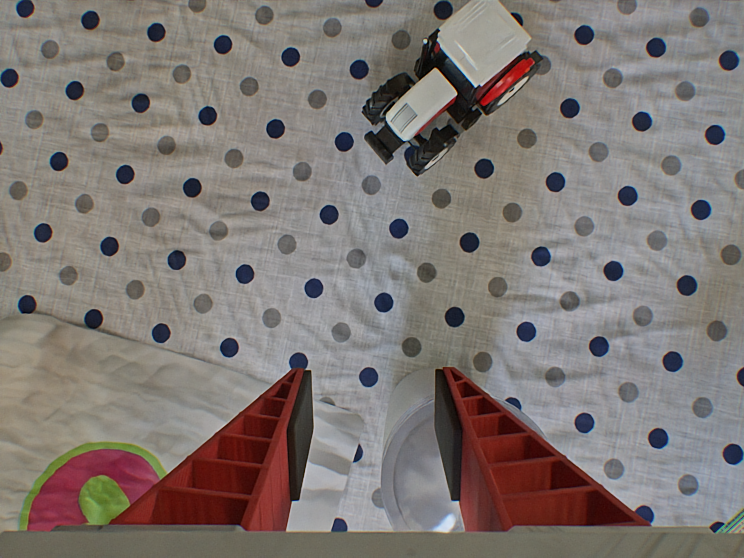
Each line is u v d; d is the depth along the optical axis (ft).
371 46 1.539
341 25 1.545
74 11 1.580
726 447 1.457
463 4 1.532
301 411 0.405
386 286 1.511
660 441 1.464
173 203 1.546
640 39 1.508
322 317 1.516
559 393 1.480
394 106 1.340
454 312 1.501
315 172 1.532
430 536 0.176
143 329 1.536
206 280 1.534
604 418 1.473
